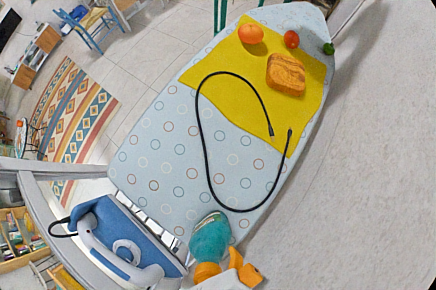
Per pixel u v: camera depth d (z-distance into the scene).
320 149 0.316
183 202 0.308
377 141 0.148
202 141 0.321
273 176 0.317
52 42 1.235
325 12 1.248
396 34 0.109
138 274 0.185
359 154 0.180
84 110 1.234
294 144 0.327
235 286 0.084
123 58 1.325
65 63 1.352
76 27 0.915
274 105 0.341
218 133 0.330
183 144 0.326
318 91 0.349
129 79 1.282
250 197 0.311
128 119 1.222
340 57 0.451
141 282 0.176
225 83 0.347
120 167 0.317
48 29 0.984
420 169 0.054
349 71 0.333
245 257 0.293
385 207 0.088
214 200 0.310
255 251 0.280
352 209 0.139
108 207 0.263
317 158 0.308
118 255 0.216
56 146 1.173
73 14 1.264
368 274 0.056
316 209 0.212
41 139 1.183
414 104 0.079
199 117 0.335
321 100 0.346
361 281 0.057
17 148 0.739
